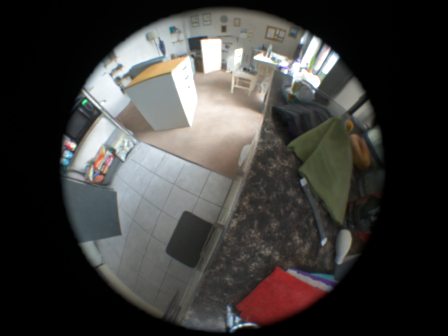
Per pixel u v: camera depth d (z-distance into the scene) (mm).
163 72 582
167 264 700
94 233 426
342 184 96
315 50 683
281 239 92
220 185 1024
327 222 94
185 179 1041
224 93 1652
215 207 944
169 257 734
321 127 118
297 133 136
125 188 976
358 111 232
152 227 839
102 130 771
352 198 103
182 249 770
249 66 1135
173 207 931
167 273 658
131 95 671
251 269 80
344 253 57
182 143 1208
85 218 395
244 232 97
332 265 65
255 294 63
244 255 87
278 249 88
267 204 108
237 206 109
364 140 152
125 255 663
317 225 91
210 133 1265
